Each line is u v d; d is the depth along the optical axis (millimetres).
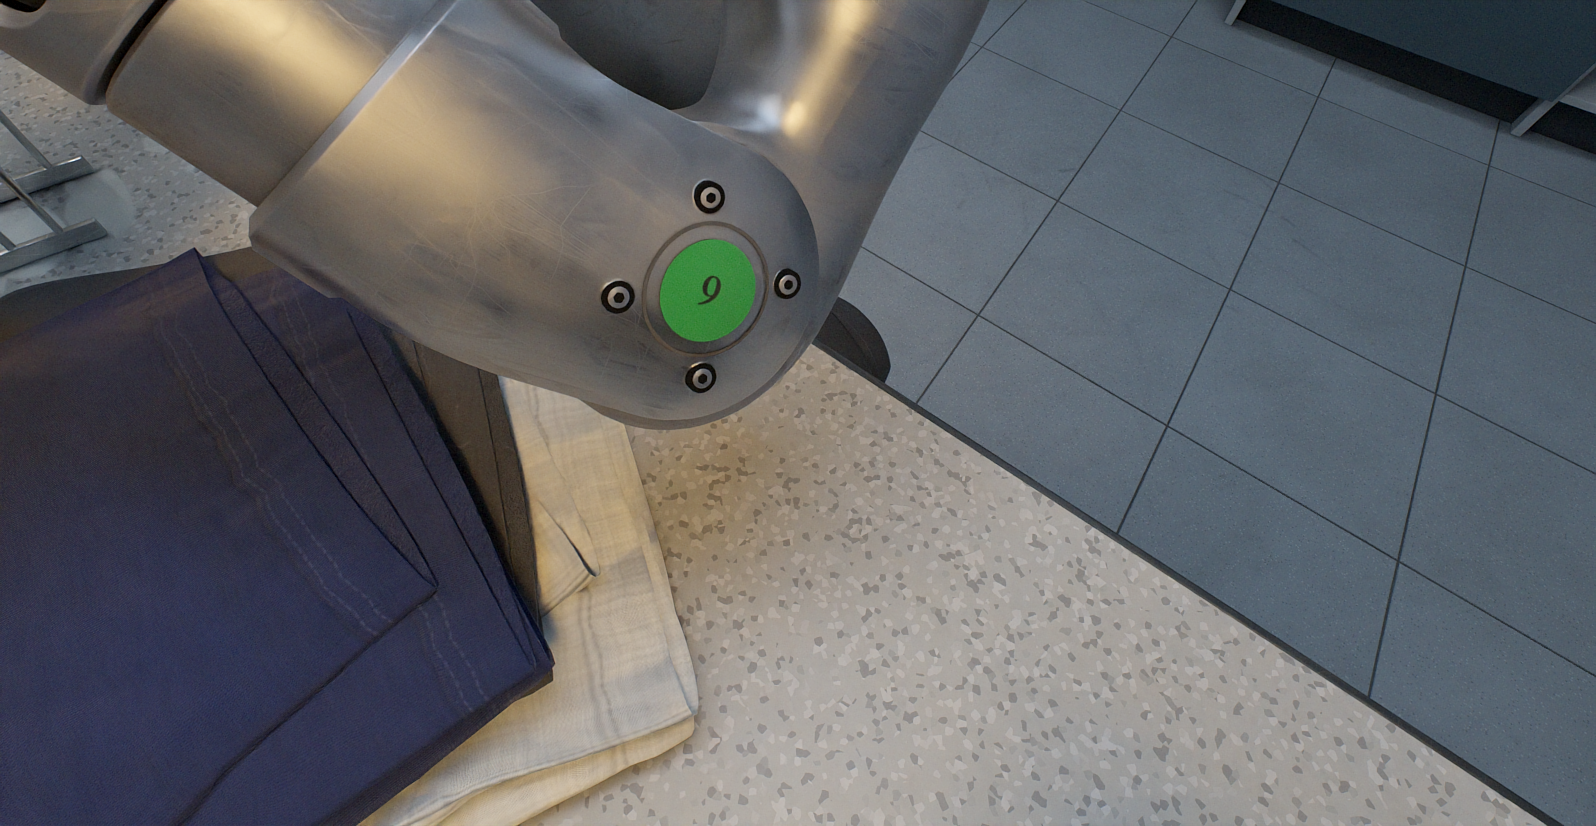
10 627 208
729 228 163
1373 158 1667
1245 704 239
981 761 227
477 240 141
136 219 340
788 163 179
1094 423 1262
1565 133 1705
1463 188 1621
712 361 167
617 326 156
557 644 237
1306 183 1614
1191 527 1162
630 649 236
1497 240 1535
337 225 134
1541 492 1218
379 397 253
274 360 258
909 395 1282
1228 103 1761
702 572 257
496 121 140
